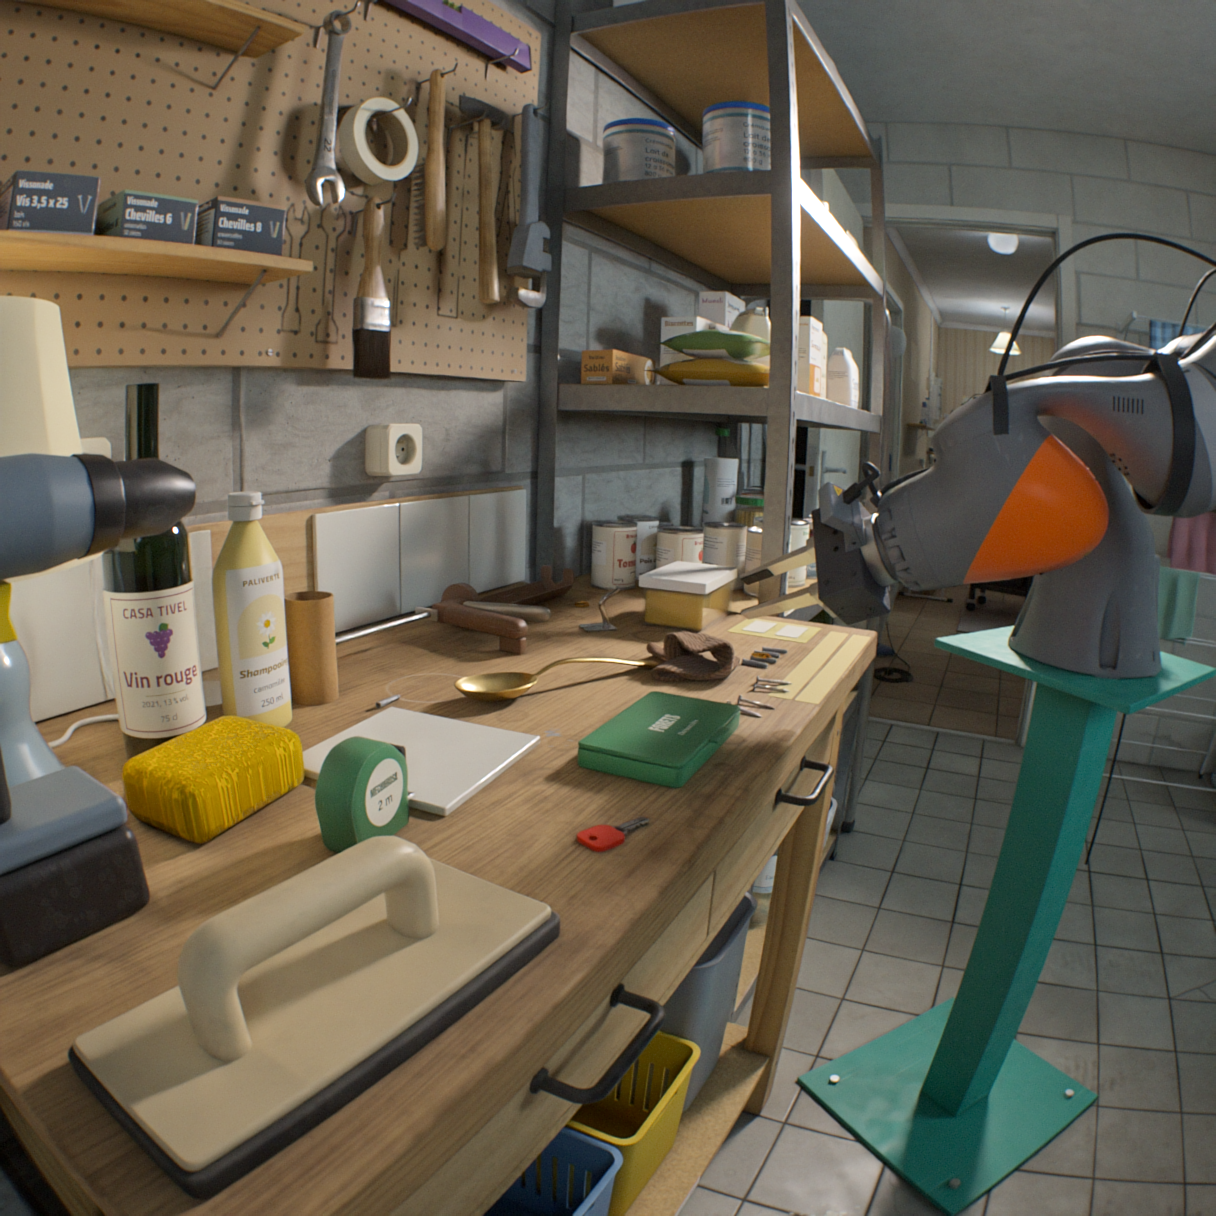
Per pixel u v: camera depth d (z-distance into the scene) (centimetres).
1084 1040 125.2
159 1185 19.6
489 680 76.1
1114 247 232.6
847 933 175.2
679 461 184.9
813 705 75.0
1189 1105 97.7
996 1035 107.2
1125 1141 94.8
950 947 165.6
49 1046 24.9
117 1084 22.3
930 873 200.1
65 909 31.8
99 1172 19.2
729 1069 113.1
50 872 31.2
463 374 107.9
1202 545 223.8
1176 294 223.9
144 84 55.0
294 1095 24.1
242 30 58.1
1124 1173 87.4
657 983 55.4
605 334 146.6
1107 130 215.1
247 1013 28.3
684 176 110.1
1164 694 81.6
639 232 146.8
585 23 111.2
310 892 29.5
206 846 44.5
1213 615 239.6
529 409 128.6
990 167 249.5
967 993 111.8
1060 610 92.2
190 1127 21.3
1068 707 96.4
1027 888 102.2
